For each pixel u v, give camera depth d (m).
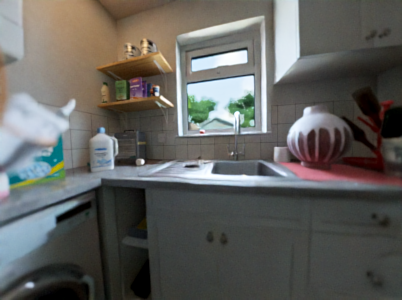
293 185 0.389
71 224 0.460
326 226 0.402
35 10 0.653
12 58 0.467
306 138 0.548
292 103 0.900
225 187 0.433
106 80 1.108
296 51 0.629
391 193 0.326
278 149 0.804
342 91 0.830
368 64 0.664
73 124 0.847
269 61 0.925
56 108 0.754
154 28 1.124
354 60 0.632
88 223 0.524
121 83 0.975
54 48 0.744
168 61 1.110
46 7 0.699
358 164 0.602
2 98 0.174
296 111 0.897
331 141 0.485
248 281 0.479
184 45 1.190
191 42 1.159
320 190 0.367
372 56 0.596
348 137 0.473
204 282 0.523
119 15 1.165
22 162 0.213
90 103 0.967
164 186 0.488
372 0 0.528
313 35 0.598
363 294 0.392
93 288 0.469
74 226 0.469
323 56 0.604
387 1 0.520
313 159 0.556
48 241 0.393
